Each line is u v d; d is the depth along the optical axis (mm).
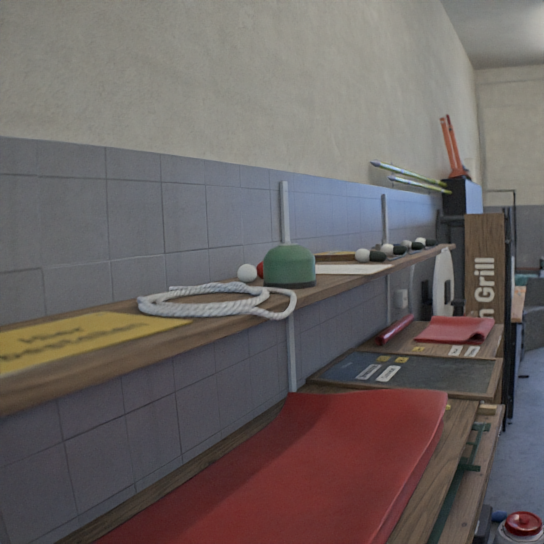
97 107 856
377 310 2287
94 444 837
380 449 1015
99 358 487
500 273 3262
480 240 3334
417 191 3062
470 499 1467
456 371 1599
